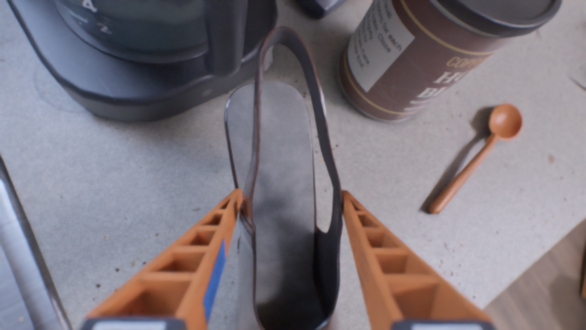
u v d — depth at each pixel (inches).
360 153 11.38
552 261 54.88
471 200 11.88
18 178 8.74
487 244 11.49
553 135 13.79
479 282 10.99
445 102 12.95
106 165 9.35
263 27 9.96
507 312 50.22
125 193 9.25
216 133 10.39
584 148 13.99
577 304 53.47
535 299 52.01
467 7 6.68
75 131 9.43
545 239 12.13
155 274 3.93
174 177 9.69
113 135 9.64
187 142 10.09
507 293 51.17
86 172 9.17
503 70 14.24
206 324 4.03
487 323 3.24
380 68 9.65
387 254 4.47
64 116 9.48
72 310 8.17
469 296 10.76
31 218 8.54
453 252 11.09
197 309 3.63
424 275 3.97
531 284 52.64
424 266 4.15
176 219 9.36
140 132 9.85
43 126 9.27
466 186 12.01
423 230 11.07
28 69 9.63
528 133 13.49
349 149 11.33
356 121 11.73
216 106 10.66
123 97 8.36
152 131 9.94
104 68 8.44
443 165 12.04
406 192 11.35
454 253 11.09
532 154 13.21
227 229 5.31
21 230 8.29
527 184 12.70
